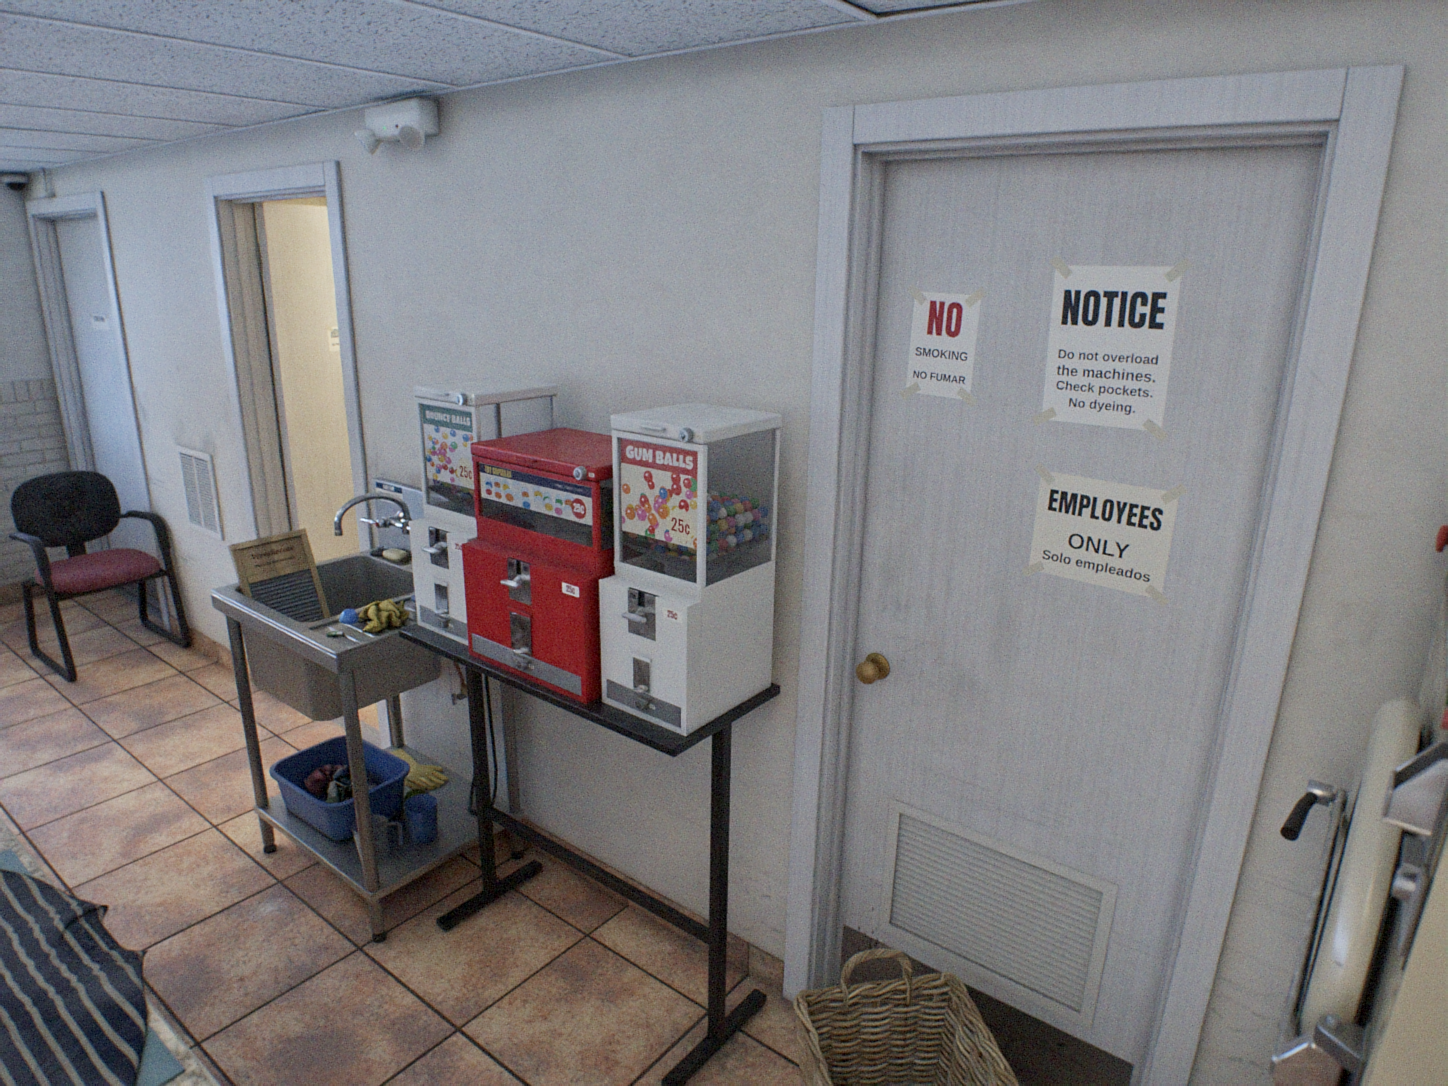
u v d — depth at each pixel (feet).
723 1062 7.106
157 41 6.011
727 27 5.659
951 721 6.514
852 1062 6.502
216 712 12.414
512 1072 6.971
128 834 9.702
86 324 15.194
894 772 6.920
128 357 13.660
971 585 6.183
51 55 6.335
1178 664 5.451
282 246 11.518
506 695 8.963
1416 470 4.292
